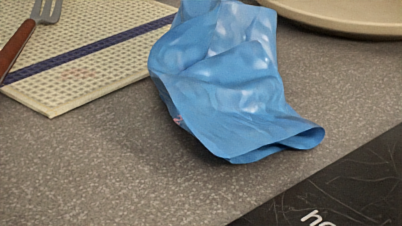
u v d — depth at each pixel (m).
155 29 0.579
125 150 0.419
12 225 0.354
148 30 0.577
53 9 0.595
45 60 0.521
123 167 0.402
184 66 0.474
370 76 0.516
